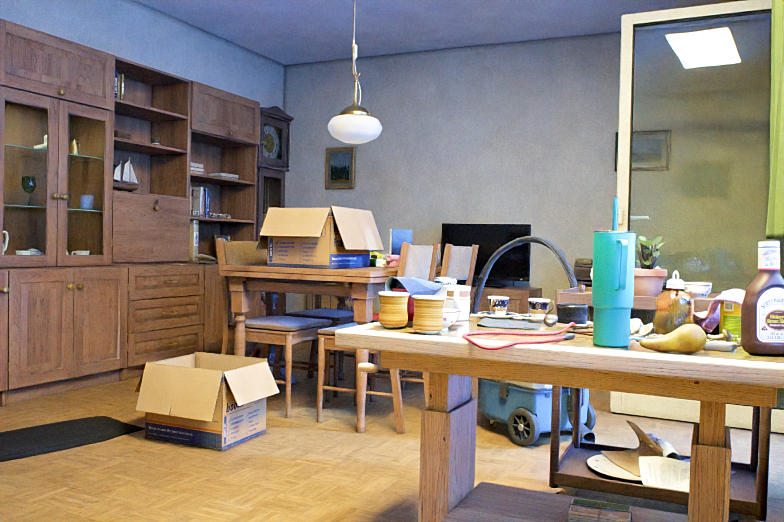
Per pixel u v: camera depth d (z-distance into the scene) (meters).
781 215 2.112
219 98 5.167
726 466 1.526
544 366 1.594
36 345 3.663
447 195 5.932
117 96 4.410
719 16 3.452
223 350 3.610
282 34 5.614
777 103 2.132
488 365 1.650
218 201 5.748
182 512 2.215
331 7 4.942
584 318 1.940
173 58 5.258
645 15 3.603
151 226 4.576
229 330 3.596
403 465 2.754
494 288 5.284
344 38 5.688
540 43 5.581
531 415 3.013
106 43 4.676
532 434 2.995
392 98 6.136
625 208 3.664
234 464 2.712
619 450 2.551
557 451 2.248
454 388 1.862
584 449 2.591
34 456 2.732
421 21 5.207
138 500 2.306
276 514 2.222
